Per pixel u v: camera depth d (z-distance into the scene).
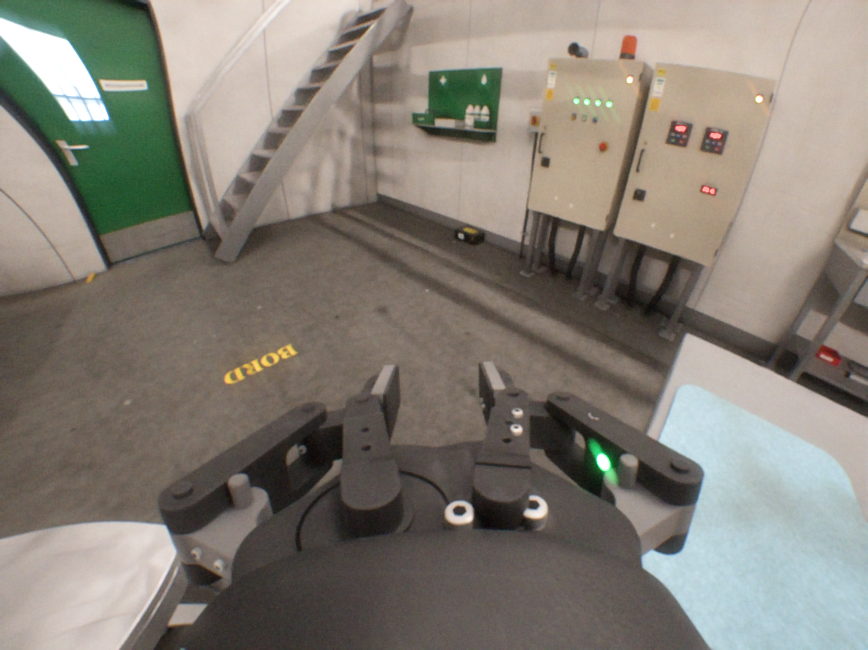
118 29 1.652
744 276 1.719
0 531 0.708
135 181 2.130
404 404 1.346
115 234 2.141
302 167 3.202
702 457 0.246
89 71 1.635
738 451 0.250
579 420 0.096
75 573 0.245
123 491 0.817
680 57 1.518
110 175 1.955
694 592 0.156
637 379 1.573
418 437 1.211
